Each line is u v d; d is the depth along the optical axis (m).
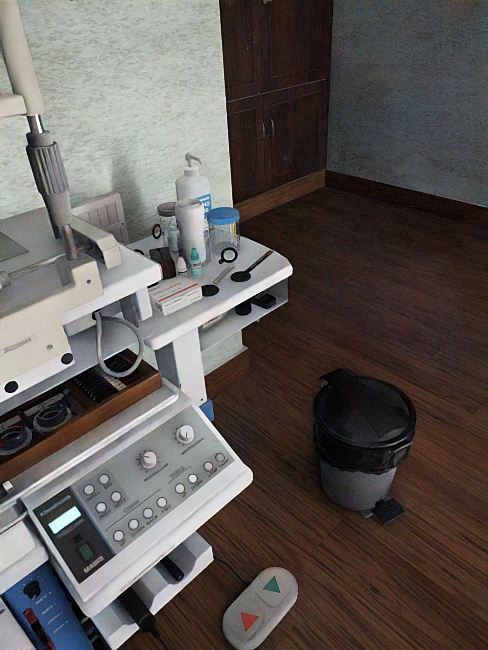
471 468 1.464
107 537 0.731
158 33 1.115
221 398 1.770
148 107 1.169
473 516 1.333
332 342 2.012
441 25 2.554
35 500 0.731
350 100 3.127
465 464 1.477
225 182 1.434
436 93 2.723
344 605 1.159
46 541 0.706
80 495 0.752
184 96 1.226
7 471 0.683
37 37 0.946
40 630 0.712
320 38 2.967
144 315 0.774
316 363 1.906
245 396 1.773
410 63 2.755
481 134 2.646
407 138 2.961
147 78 1.139
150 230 1.311
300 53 2.899
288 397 1.757
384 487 1.318
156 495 0.785
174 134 1.249
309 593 1.187
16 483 0.688
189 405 0.888
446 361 1.876
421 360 1.889
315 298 2.299
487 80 2.511
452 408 1.671
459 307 2.176
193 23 1.166
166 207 1.092
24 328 0.587
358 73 3.008
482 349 1.925
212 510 0.810
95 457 0.793
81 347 0.762
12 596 0.703
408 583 1.194
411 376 1.816
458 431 1.585
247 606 1.132
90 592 0.686
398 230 2.873
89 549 0.713
